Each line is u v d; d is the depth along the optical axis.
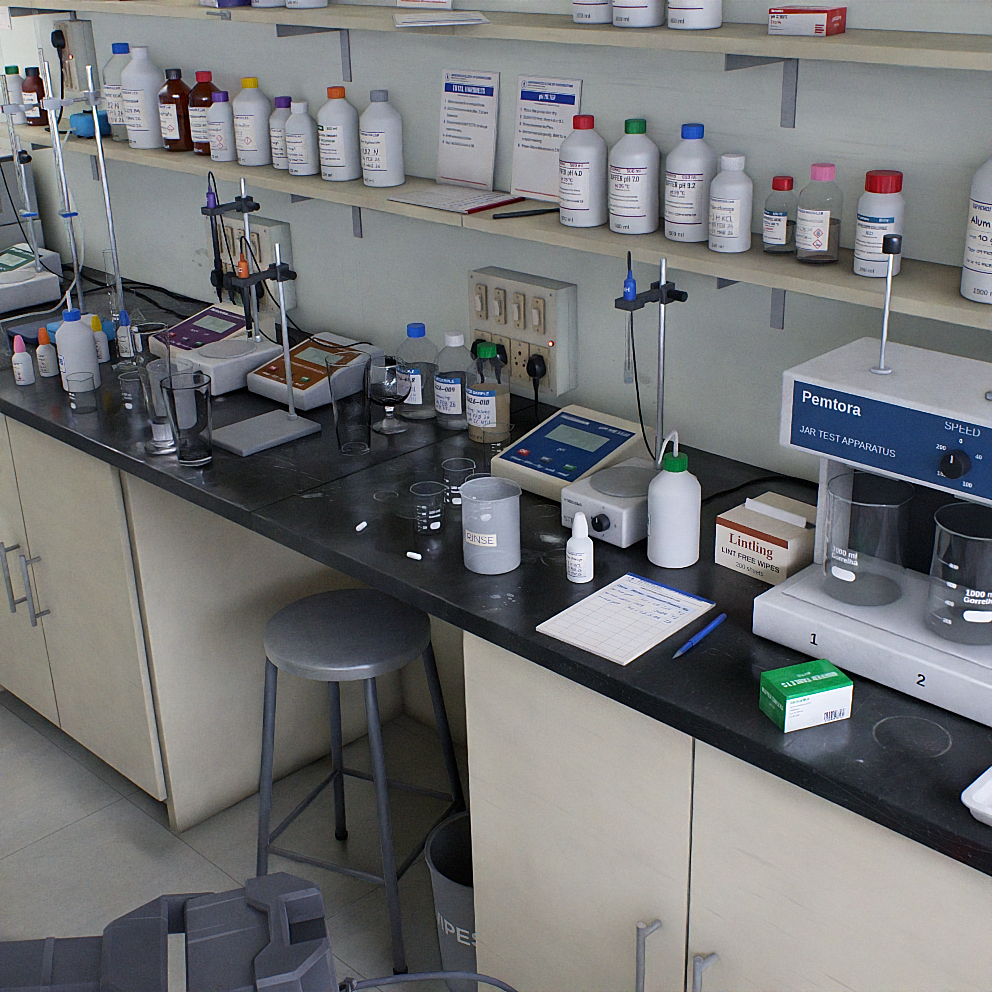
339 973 2.563
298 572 3.005
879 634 1.726
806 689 1.629
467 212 2.436
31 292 3.446
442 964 2.521
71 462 2.732
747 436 2.388
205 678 2.899
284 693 3.070
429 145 2.731
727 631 1.864
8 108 3.047
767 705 1.665
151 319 3.340
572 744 1.893
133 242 3.638
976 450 1.568
